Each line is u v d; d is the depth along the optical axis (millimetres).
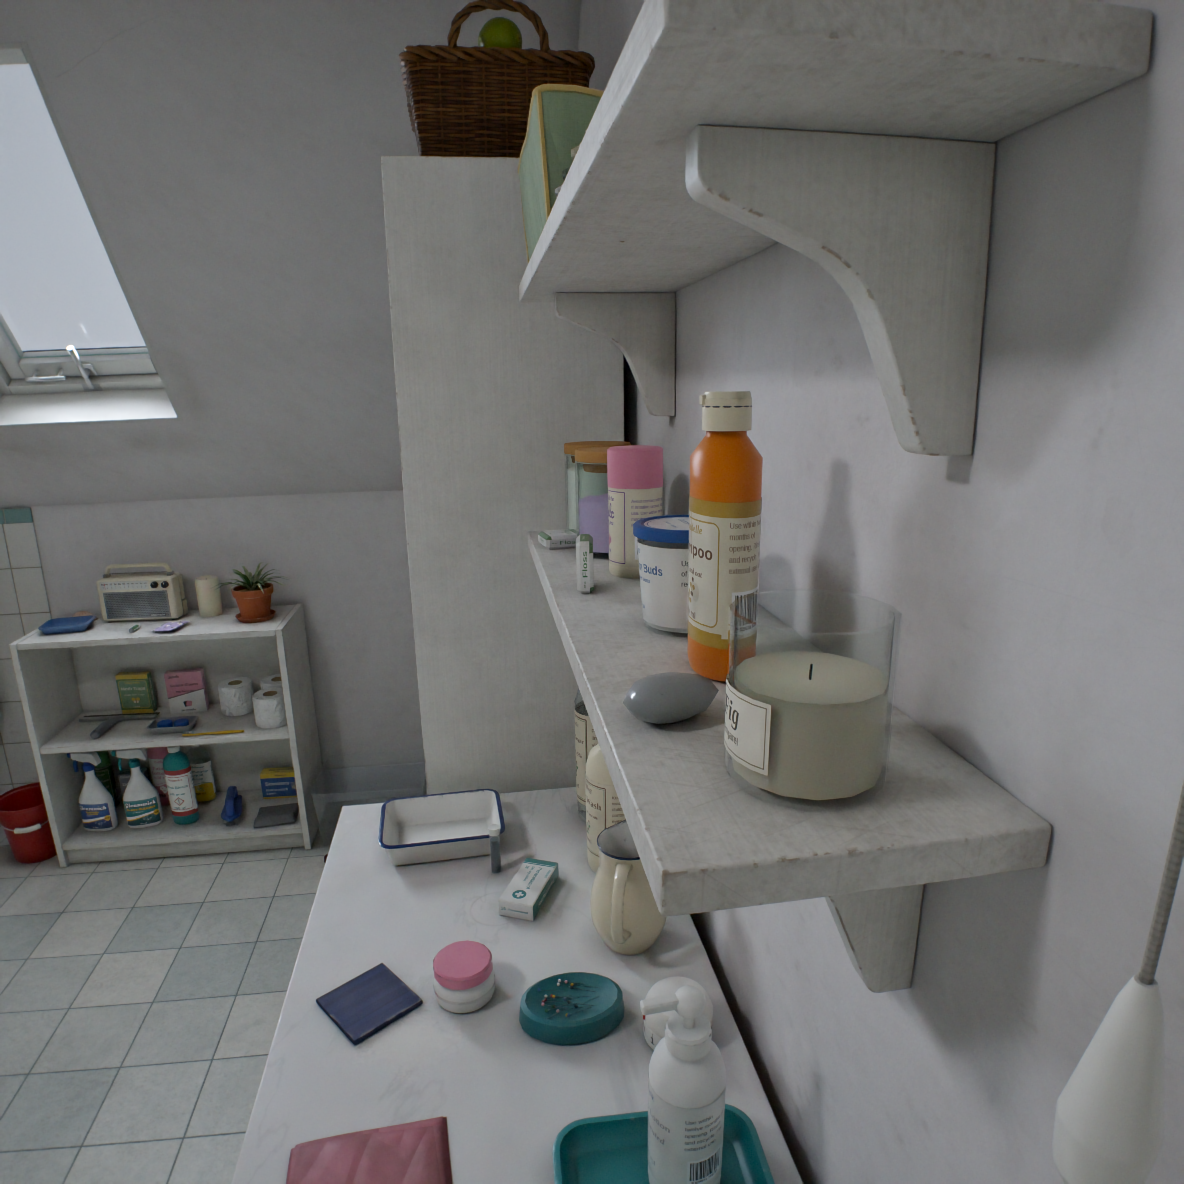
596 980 803
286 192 1719
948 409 375
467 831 1121
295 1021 778
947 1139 430
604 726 451
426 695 1229
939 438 378
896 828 339
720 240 593
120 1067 1637
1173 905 276
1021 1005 364
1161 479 274
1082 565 316
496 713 1254
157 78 1492
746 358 699
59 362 2158
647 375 939
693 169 337
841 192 342
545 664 1246
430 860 1048
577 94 682
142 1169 1406
